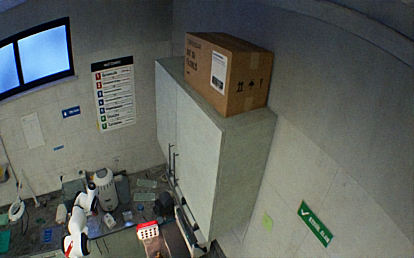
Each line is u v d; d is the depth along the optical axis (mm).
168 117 1231
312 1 524
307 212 724
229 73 681
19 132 1320
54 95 1426
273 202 926
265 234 1013
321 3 495
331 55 531
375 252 424
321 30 544
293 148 767
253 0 779
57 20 1220
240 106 776
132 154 2133
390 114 366
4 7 731
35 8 1030
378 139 416
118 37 1551
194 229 1339
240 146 770
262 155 885
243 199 968
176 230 1680
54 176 1707
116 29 1511
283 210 866
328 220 628
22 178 1480
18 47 1094
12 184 1420
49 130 1511
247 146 794
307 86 653
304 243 753
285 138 802
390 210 378
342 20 442
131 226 1732
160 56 1835
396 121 349
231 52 648
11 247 1174
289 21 661
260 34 822
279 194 881
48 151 1576
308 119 675
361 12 388
